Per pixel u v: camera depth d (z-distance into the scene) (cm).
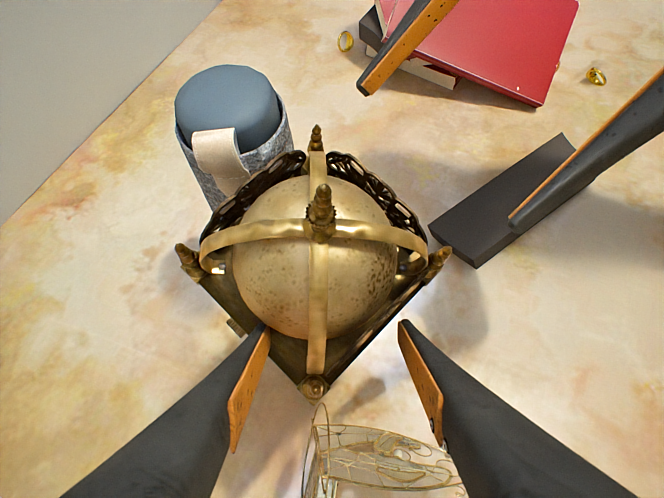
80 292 40.5
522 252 40.2
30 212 45.4
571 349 35.6
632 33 54.3
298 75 53.7
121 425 34.5
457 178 44.7
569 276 38.8
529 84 47.1
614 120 14.4
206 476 8.7
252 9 61.0
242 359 13.3
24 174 45.1
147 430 9.3
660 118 13.7
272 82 53.3
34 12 40.6
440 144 47.1
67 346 38.0
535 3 47.2
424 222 42.3
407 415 33.8
